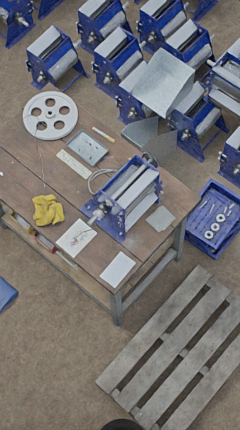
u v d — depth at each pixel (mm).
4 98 5193
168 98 4739
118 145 4046
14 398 4324
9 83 5245
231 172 4843
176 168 4939
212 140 5024
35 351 4438
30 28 5439
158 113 4693
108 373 4256
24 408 4299
